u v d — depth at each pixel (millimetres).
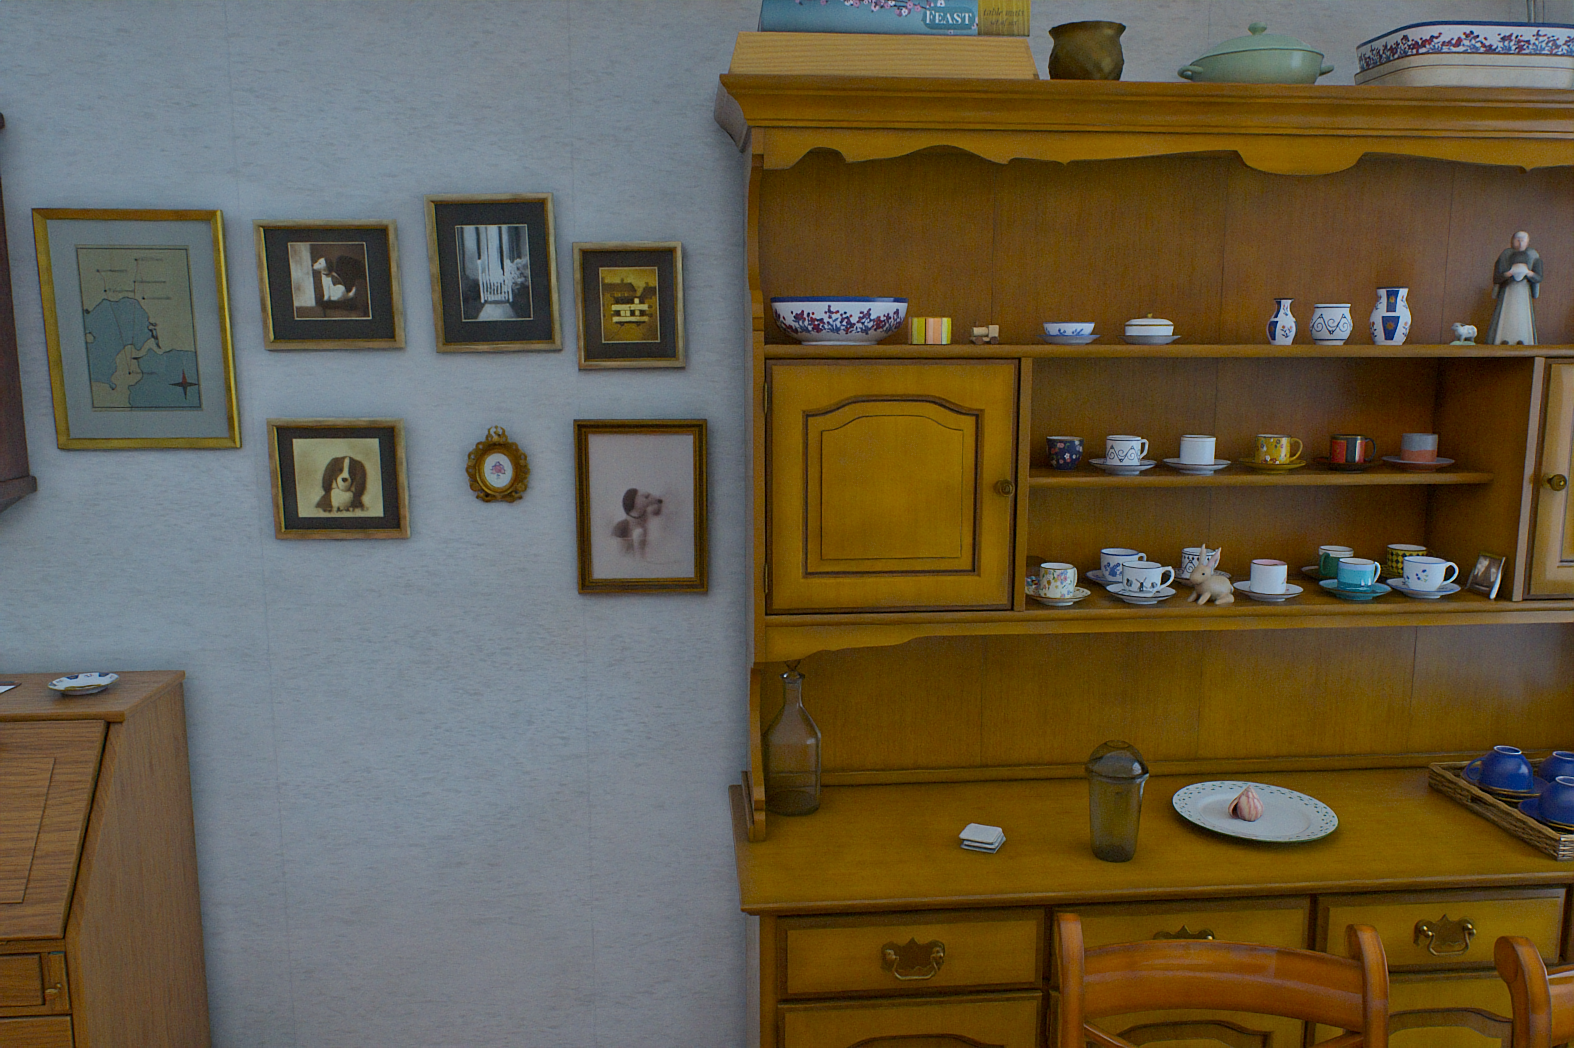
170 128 2045
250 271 2091
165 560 2153
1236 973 1593
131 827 1957
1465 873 1922
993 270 2180
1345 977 1554
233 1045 2302
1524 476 2049
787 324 1980
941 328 1942
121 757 1926
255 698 2205
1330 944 1926
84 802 1855
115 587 2153
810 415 1937
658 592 2223
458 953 2313
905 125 1864
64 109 2027
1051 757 2333
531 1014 2344
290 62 2046
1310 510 2302
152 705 2040
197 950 2213
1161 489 2270
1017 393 1958
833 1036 1876
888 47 1823
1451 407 2239
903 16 1830
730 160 2133
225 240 2080
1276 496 2292
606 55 2088
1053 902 1872
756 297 1927
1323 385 2267
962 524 1982
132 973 1954
